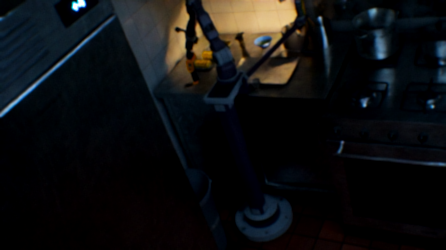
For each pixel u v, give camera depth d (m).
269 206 3.082
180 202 1.836
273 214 3.032
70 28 1.344
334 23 2.910
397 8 2.682
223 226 3.213
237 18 3.186
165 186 1.751
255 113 2.796
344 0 2.786
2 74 1.174
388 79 2.464
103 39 1.447
